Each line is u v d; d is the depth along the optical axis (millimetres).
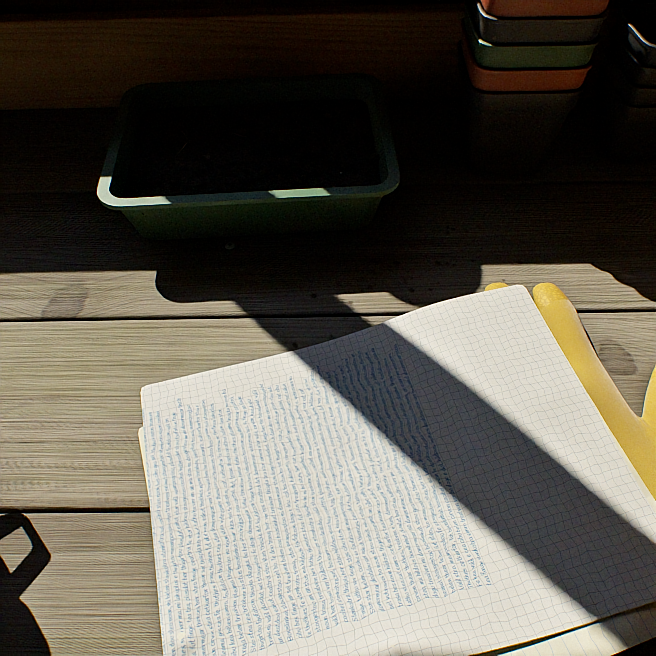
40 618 340
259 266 503
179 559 357
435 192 555
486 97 492
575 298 475
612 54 533
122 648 330
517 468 376
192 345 454
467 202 546
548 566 343
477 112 509
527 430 386
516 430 387
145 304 480
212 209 486
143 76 621
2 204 557
